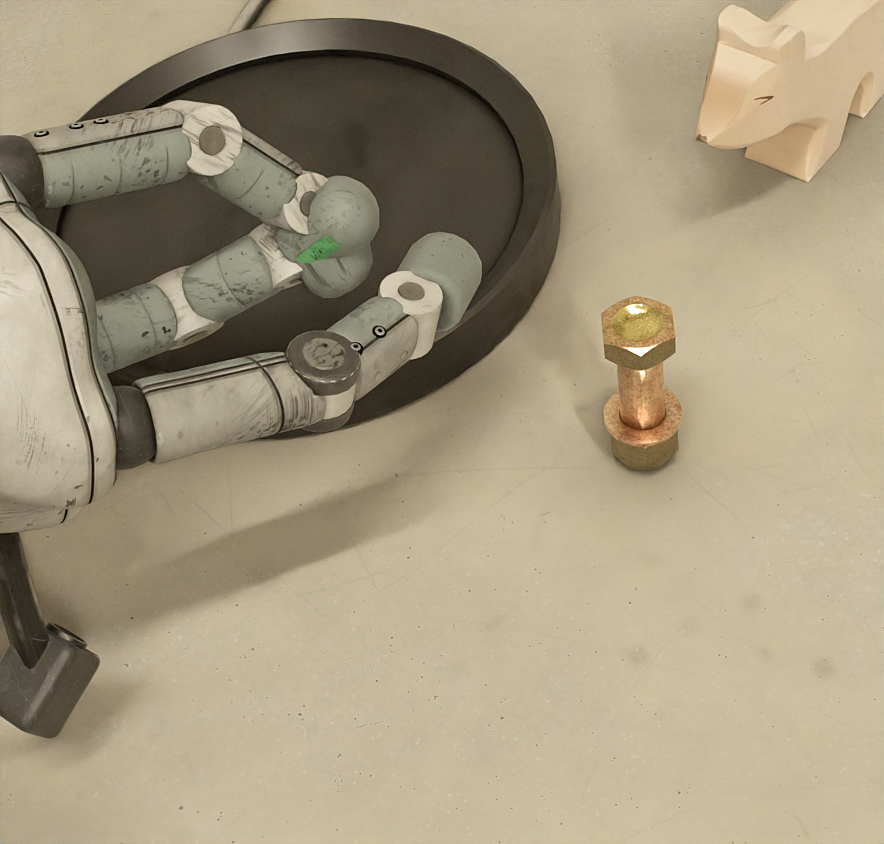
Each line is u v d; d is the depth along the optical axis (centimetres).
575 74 60.4
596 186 56.5
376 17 64.1
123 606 48.1
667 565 46.6
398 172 55.8
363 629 46.6
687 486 48.2
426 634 46.2
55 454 36.3
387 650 46.0
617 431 47.3
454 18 63.4
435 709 44.7
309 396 39.4
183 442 38.2
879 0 53.7
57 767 45.0
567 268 54.3
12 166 37.9
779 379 50.2
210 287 44.5
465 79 58.3
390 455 50.3
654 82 59.6
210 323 45.0
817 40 51.9
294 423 39.6
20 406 35.6
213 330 46.1
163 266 54.5
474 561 47.5
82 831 43.6
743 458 48.6
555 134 58.5
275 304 52.7
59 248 36.0
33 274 35.4
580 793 42.5
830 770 42.0
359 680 45.5
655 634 45.2
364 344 40.4
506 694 44.7
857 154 56.0
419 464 50.0
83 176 39.0
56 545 49.8
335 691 45.4
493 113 57.5
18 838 43.7
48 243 36.0
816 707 43.2
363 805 43.1
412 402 51.5
